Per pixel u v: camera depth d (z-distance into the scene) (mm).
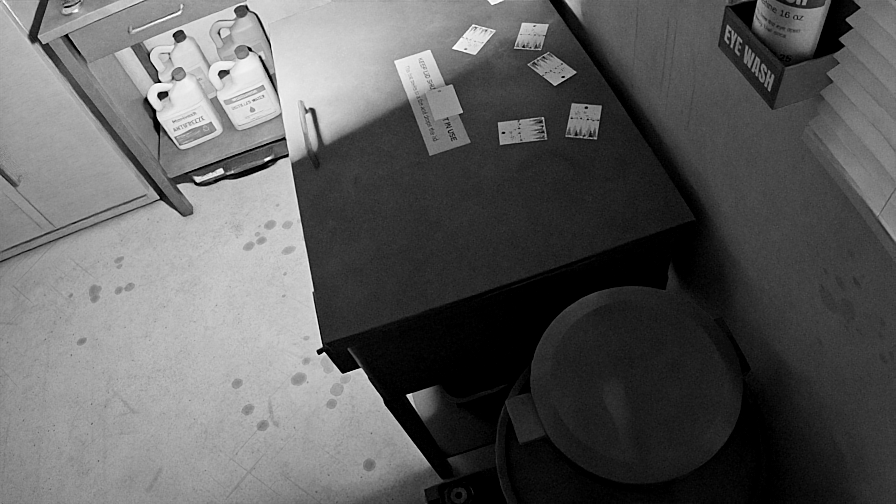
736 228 842
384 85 1144
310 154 1035
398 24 1238
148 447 1824
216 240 2224
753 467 789
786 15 485
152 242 2277
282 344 1945
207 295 2098
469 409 1550
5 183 2020
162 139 2280
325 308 906
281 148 2264
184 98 2055
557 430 724
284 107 1161
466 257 912
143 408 1901
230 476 1734
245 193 2323
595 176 951
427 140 1049
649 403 717
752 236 803
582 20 1169
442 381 1113
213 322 2034
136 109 2374
